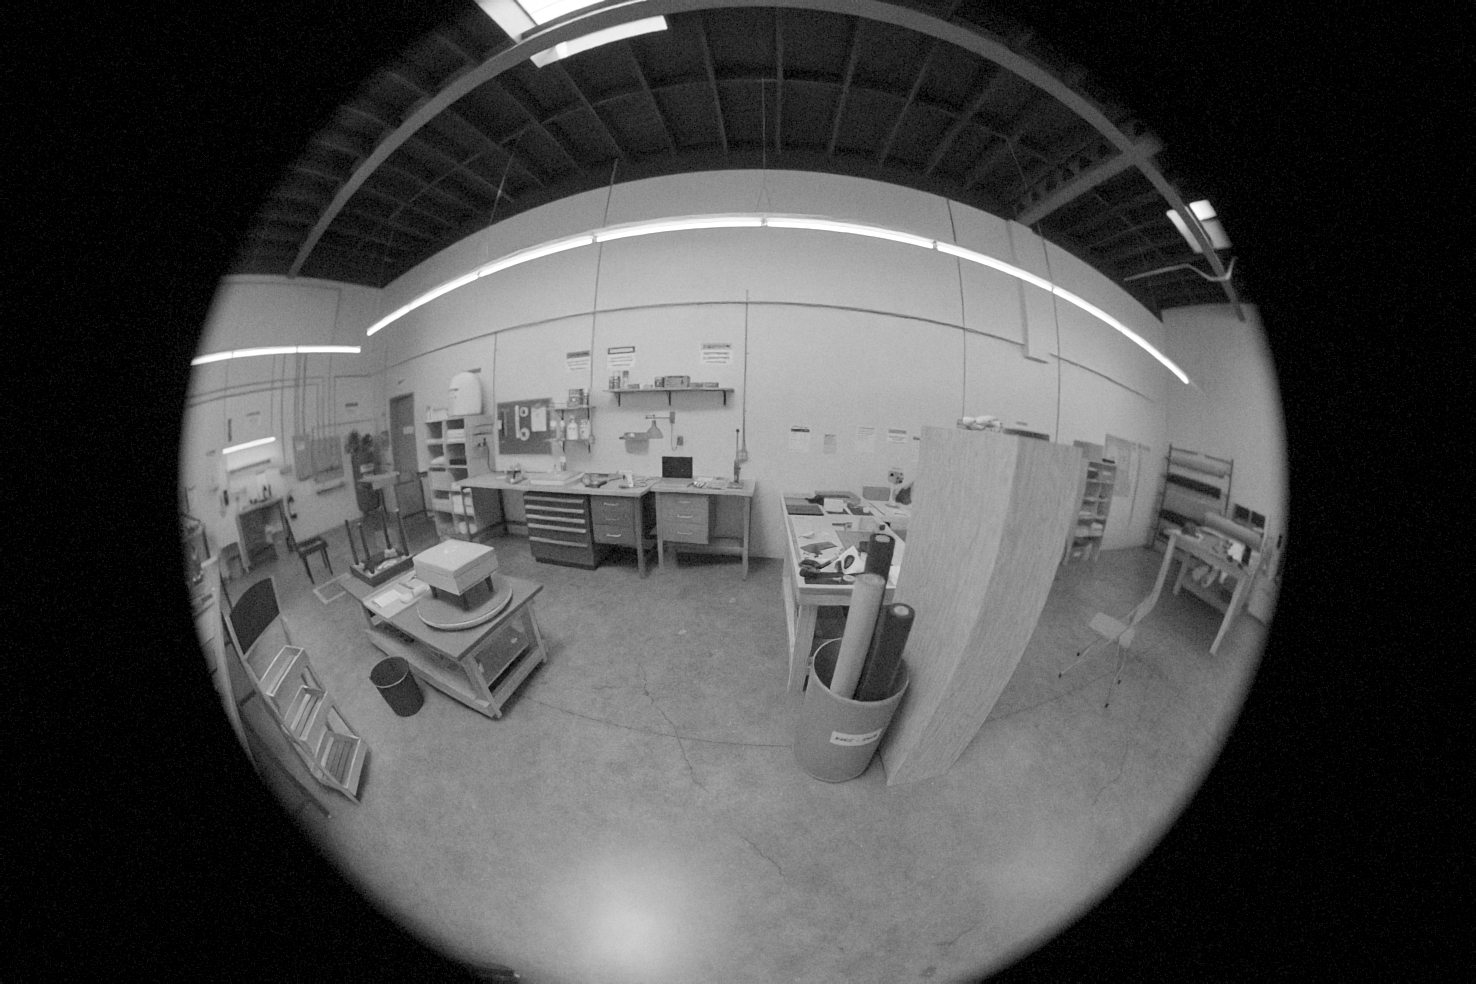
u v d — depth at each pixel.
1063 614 1.975
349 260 1.992
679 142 2.474
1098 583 2.298
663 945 0.294
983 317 2.765
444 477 3.300
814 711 1.084
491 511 3.629
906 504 3.024
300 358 1.771
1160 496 2.686
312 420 2.353
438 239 2.916
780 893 0.549
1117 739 0.585
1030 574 0.729
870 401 3.145
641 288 3.073
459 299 3.210
